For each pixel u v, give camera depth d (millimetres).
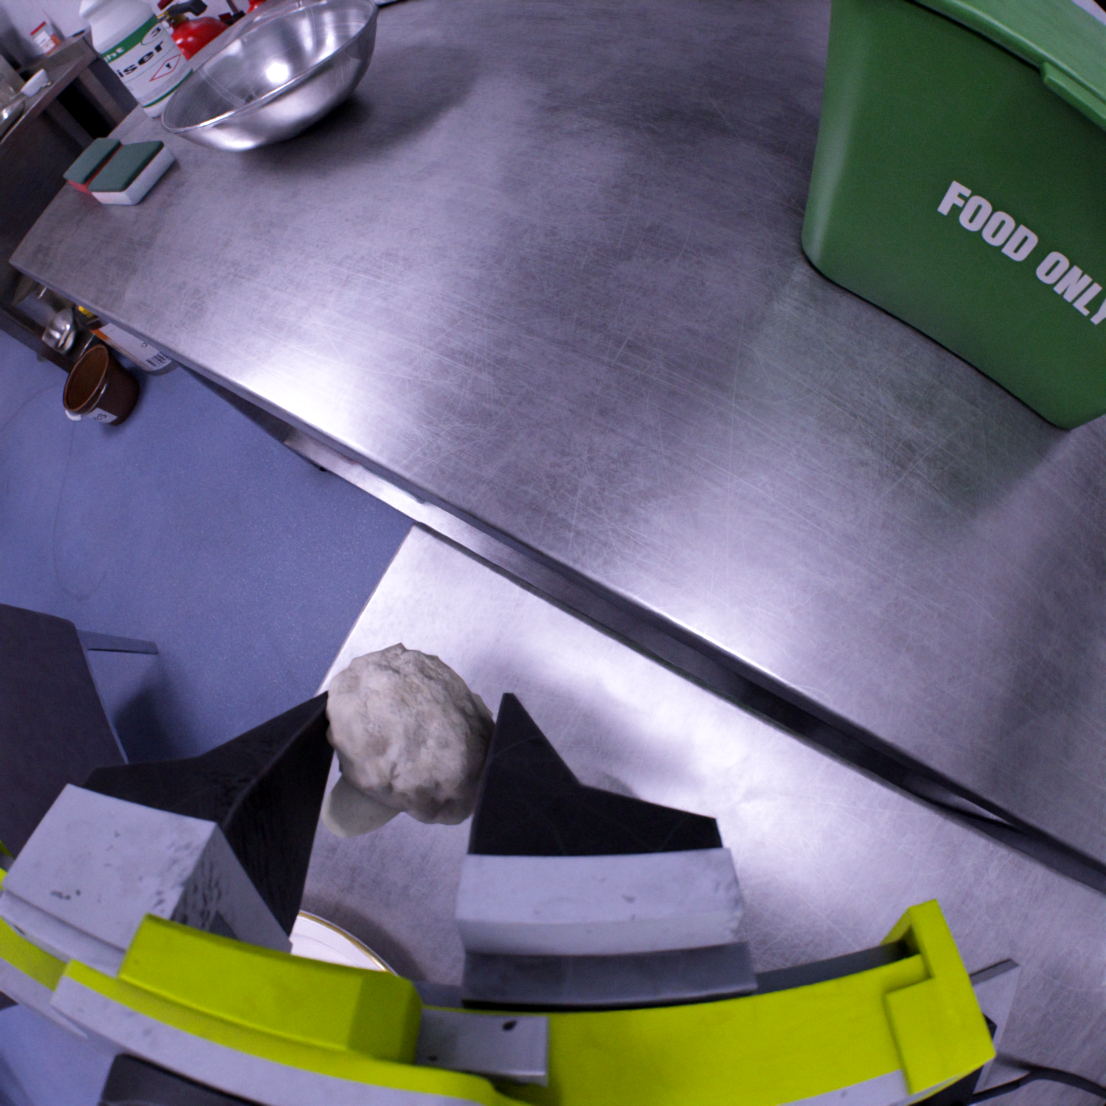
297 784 108
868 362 265
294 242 334
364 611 260
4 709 669
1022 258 165
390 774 111
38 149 1063
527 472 276
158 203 382
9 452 1558
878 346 266
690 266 289
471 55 365
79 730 836
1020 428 246
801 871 211
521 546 278
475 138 334
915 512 247
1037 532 234
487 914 66
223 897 74
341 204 335
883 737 229
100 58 759
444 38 379
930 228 191
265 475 1326
